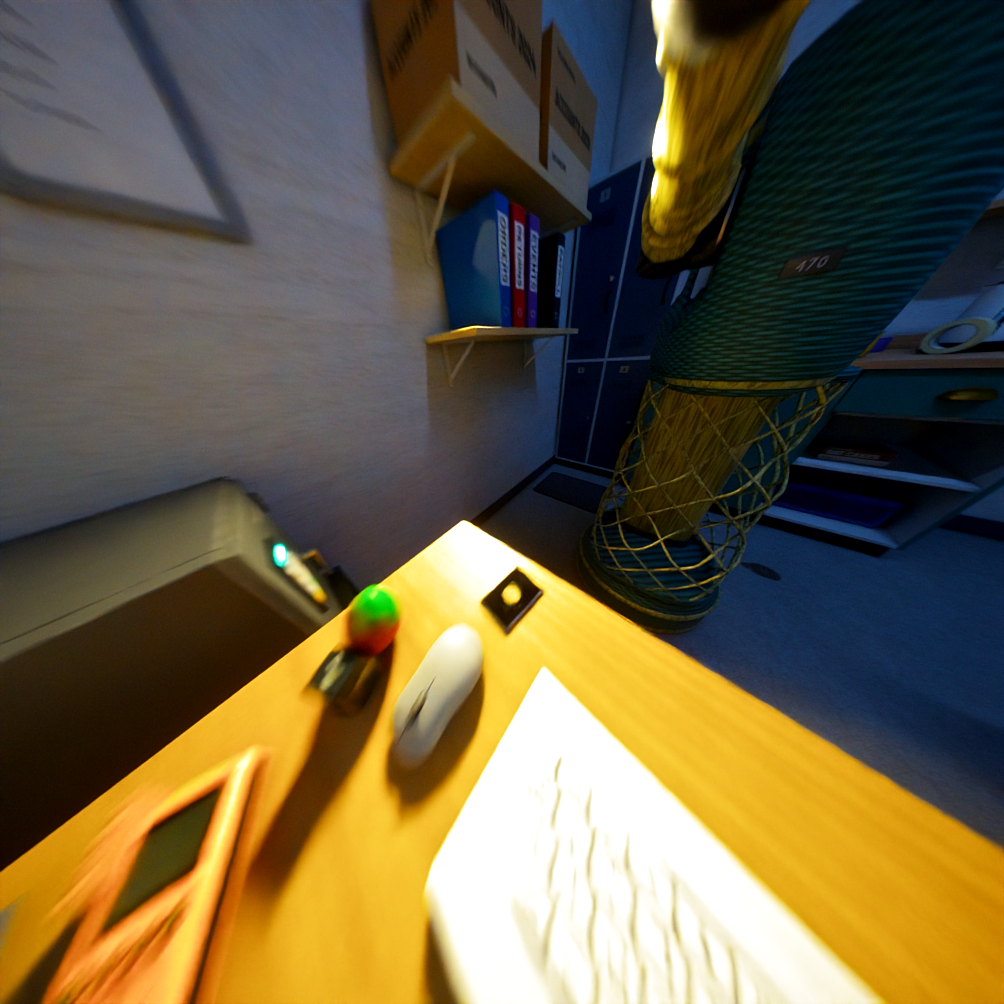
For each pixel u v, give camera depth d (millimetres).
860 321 355
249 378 511
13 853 213
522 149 564
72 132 312
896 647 765
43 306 334
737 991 109
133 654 231
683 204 322
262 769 182
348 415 689
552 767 168
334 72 469
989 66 235
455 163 566
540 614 284
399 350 744
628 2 1039
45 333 340
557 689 212
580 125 704
